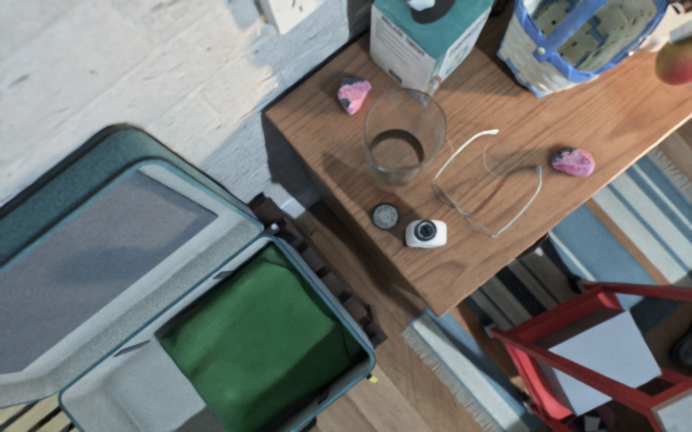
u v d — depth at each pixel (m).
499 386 1.388
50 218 0.407
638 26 0.519
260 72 0.529
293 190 1.124
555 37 0.453
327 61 0.626
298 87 0.602
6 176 0.391
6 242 0.408
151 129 0.479
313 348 0.830
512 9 0.603
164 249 0.656
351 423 1.396
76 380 0.749
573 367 0.800
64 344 0.715
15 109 0.336
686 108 0.597
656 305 1.393
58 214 0.406
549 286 1.398
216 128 0.574
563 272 1.399
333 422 1.396
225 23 0.413
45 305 0.571
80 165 0.413
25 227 0.408
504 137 0.597
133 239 0.579
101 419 0.798
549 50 0.475
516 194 0.594
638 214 1.404
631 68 0.599
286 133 0.599
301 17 0.434
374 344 0.846
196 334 0.802
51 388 0.742
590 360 1.072
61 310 0.608
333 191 0.597
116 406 0.856
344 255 1.414
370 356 0.747
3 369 0.637
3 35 0.282
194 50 0.416
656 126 0.596
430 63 0.487
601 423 1.330
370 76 0.601
